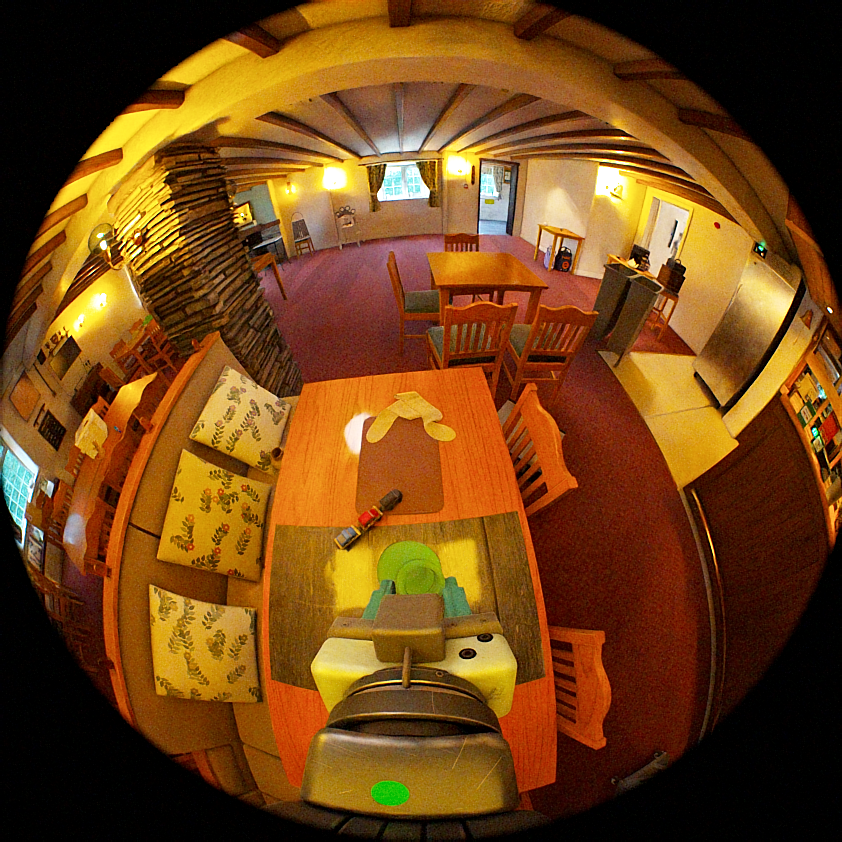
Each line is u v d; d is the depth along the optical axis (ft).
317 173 11.730
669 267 5.658
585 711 0.681
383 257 13.403
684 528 3.380
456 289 4.980
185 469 2.069
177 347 3.187
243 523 2.418
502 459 2.299
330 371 6.839
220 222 2.518
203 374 2.724
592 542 3.701
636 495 4.124
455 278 4.960
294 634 1.332
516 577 1.631
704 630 1.643
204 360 2.747
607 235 9.606
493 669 0.222
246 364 3.822
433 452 2.376
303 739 0.649
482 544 1.824
